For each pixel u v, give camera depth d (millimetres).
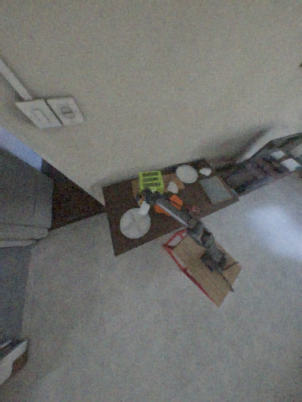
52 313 982
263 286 1206
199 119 671
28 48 261
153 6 277
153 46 340
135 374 851
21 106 326
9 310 969
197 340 968
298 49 516
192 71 439
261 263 1322
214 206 854
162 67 393
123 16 274
